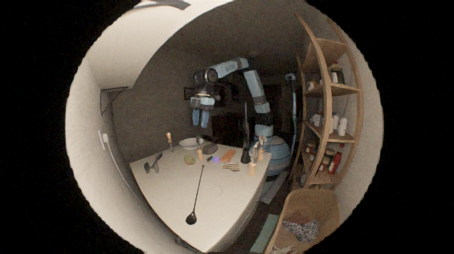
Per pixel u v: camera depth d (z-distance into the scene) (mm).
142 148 1073
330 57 291
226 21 694
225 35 1041
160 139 1323
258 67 2495
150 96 1123
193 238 95
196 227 131
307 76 1516
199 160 479
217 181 322
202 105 385
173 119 1500
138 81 917
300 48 1047
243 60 535
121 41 57
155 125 1245
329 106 299
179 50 1309
